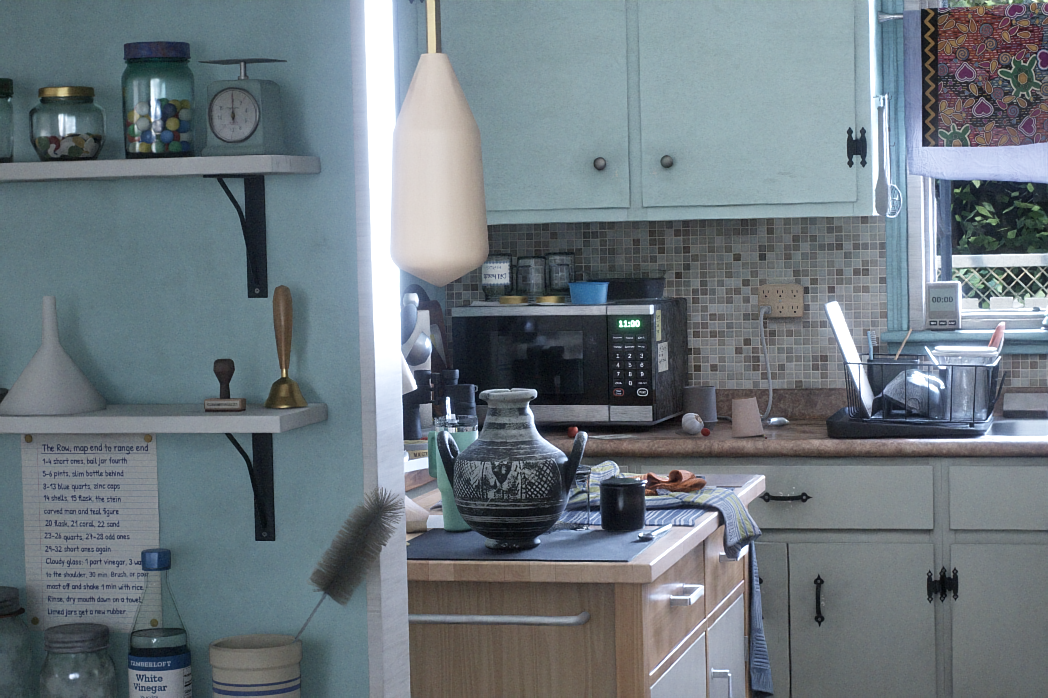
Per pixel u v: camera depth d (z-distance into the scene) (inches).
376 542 107.88
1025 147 241.61
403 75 248.46
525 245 258.85
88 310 114.38
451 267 14.93
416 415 226.21
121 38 113.21
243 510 113.18
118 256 113.88
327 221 111.42
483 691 161.30
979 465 225.66
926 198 249.56
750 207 241.06
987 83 242.20
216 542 113.58
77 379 110.56
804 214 239.86
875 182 240.89
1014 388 247.43
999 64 241.77
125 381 114.16
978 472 225.29
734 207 241.42
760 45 239.47
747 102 240.09
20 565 115.95
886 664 228.21
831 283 251.59
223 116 107.17
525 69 245.06
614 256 256.70
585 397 240.92
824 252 251.58
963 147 243.97
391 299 113.77
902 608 227.56
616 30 242.69
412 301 233.35
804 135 238.99
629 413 239.68
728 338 254.41
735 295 253.97
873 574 228.00
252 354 112.63
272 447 112.67
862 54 237.64
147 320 113.73
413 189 14.90
